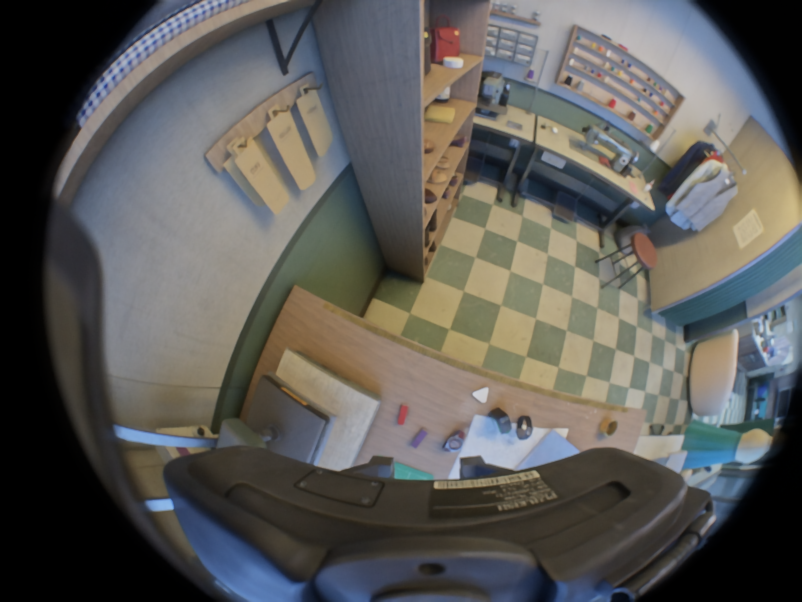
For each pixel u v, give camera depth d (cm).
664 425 104.0
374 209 99.8
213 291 38.5
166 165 16.9
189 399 30.6
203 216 30.3
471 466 9.9
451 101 100.5
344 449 44.1
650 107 74.4
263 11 8.6
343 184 78.4
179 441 11.8
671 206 95.9
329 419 36.4
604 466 5.1
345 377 58.5
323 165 63.0
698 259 88.8
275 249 57.4
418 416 54.7
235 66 18.5
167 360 24.7
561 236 184.0
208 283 36.4
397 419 54.3
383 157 67.4
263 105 30.6
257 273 52.9
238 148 30.9
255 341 58.1
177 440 11.5
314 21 24.2
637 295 161.2
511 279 167.3
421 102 44.7
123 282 12.9
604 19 38.8
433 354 61.5
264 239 51.7
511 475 6.8
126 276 13.6
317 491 5.1
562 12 52.2
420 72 36.7
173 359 26.7
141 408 13.4
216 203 32.6
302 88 36.2
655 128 85.1
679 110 55.3
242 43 15.6
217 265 38.1
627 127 104.2
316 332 63.4
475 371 59.6
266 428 31.0
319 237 77.5
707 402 73.1
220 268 39.3
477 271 169.6
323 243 81.4
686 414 100.5
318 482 5.8
